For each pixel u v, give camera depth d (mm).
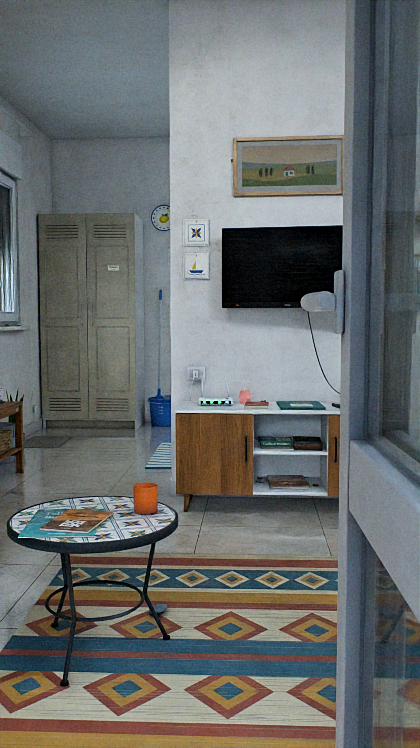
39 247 6456
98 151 6870
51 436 6150
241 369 4011
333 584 2711
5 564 2949
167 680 1993
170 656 2134
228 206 3942
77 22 4179
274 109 3881
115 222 6388
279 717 1807
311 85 3857
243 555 3045
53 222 6428
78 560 2985
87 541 1921
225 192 3937
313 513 3714
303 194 3891
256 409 3648
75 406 6554
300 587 2681
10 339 5775
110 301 6450
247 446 3634
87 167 6890
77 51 4632
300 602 2539
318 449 3671
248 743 1696
